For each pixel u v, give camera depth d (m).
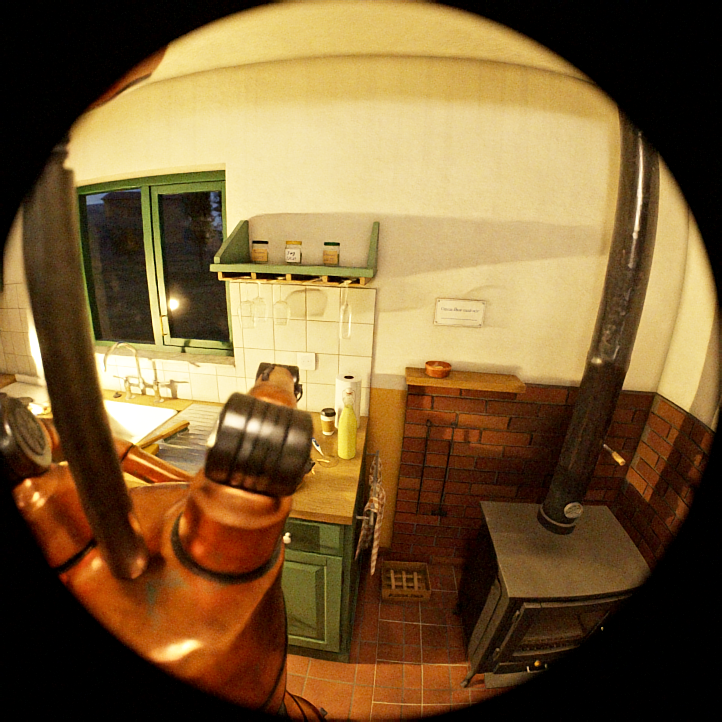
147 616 0.292
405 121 1.123
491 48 0.926
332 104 1.132
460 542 1.635
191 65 1.070
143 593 0.318
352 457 1.180
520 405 1.368
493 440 1.433
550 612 0.848
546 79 1.003
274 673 0.368
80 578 0.311
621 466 1.399
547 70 0.987
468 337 1.340
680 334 1.169
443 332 1.347
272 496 0.376
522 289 1.255
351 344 1.403
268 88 1.135
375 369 1.433
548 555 0.964
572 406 1.342
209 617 0.313
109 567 0.325
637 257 0.768
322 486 1.030
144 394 1.621
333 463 1.150
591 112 1.014
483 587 1.095
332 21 0.852
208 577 0.357
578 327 1.269
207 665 0.273
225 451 0.334
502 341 1.328
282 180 1.239
